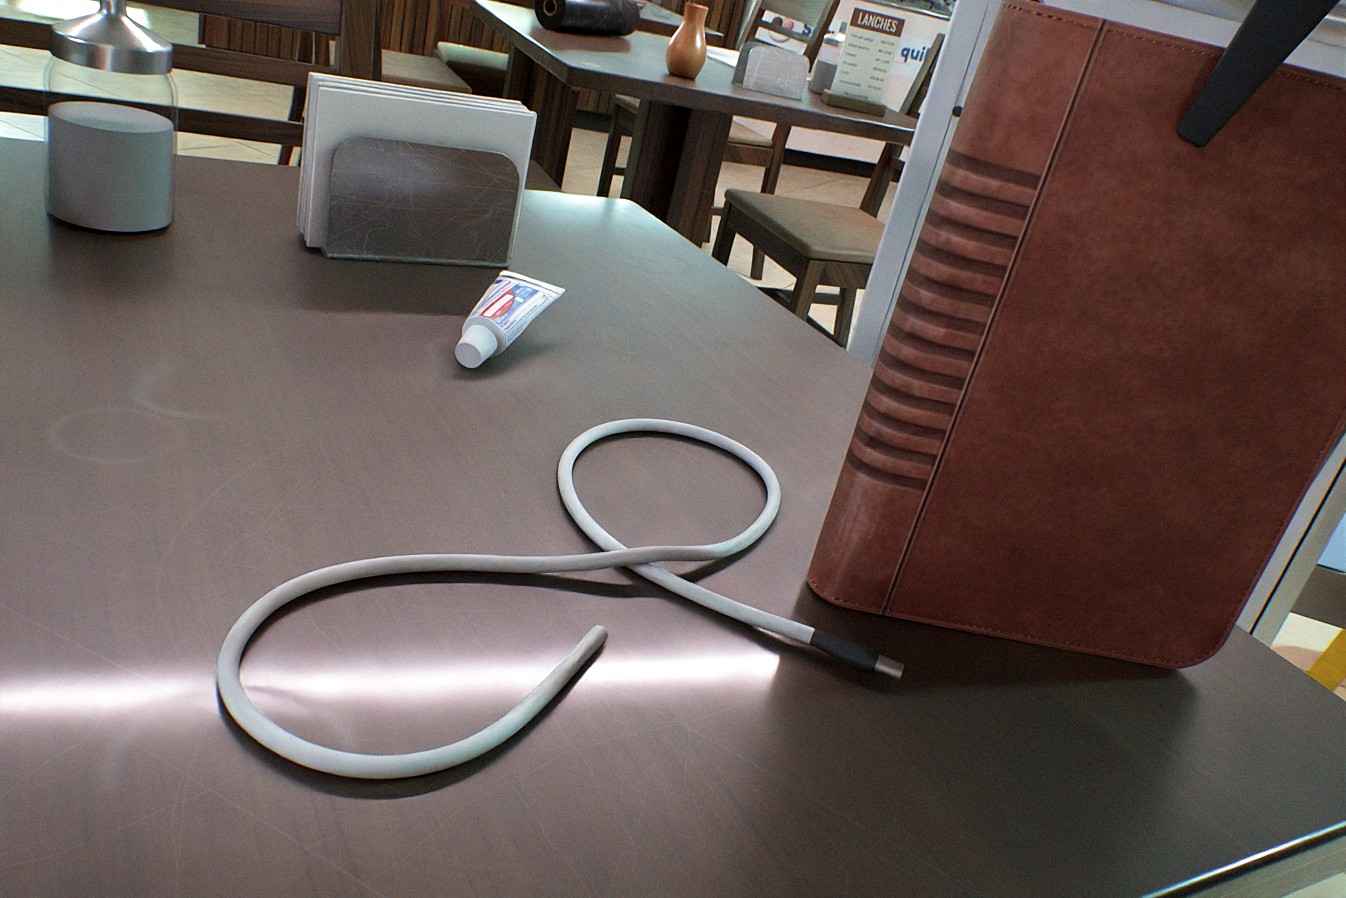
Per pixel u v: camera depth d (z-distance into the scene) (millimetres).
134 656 337
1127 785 392
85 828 278
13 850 268
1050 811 370
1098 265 392
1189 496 435
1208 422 421
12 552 368
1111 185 380
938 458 424
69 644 335
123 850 275
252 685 337
